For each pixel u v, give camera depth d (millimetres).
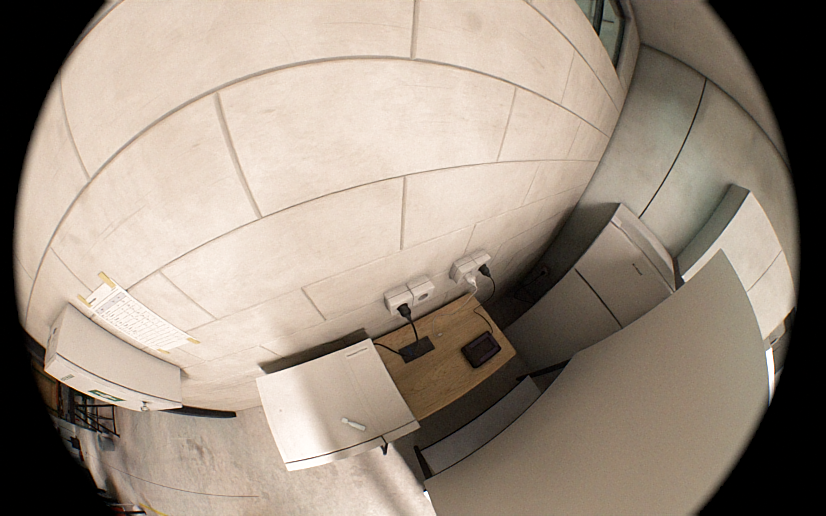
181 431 552
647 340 316
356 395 482
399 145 287
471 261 690
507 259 1044
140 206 102
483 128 330
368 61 169
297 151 216
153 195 113
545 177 606
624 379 296
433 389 710
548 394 666
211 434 709
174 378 264
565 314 1006
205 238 207
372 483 796
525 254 1225
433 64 203
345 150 252
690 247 366
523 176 525
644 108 405
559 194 816
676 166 365
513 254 1051
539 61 234
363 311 622
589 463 144
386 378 526
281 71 132
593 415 289
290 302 416
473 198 482
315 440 365
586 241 1221
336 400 463
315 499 605
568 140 506
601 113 482
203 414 612
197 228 189
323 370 521
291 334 516
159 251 155
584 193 1114
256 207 238
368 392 492
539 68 249
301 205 279
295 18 88
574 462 182
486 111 301
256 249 279
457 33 166
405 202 385
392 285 591
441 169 370
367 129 244
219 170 167
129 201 84
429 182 375
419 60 191
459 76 229
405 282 617
